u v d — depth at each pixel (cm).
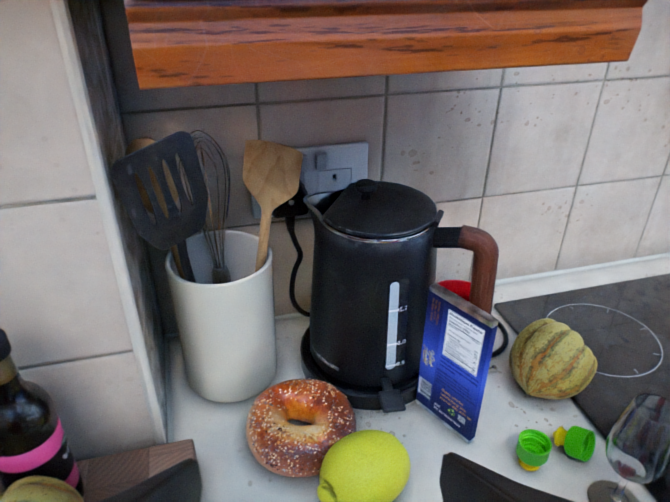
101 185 41.9
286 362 71.9
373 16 31.2
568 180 81.4
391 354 62.6
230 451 60.1
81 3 42.8
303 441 56.2
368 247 56.2
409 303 60.2
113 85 56.0
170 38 28.7
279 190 56.7
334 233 57.6
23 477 44.6
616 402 66.4
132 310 48.3
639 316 80.5
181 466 13.0
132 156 45.3
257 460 57.8
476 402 58.1
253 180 56.5
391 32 31.7
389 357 62.7
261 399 61.1
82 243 43.9
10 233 41.9
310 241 74.3
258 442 57.0
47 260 43.9
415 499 55.7
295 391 62.1
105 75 51.1
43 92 37.7
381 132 69.0
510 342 76.1
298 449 55.8
